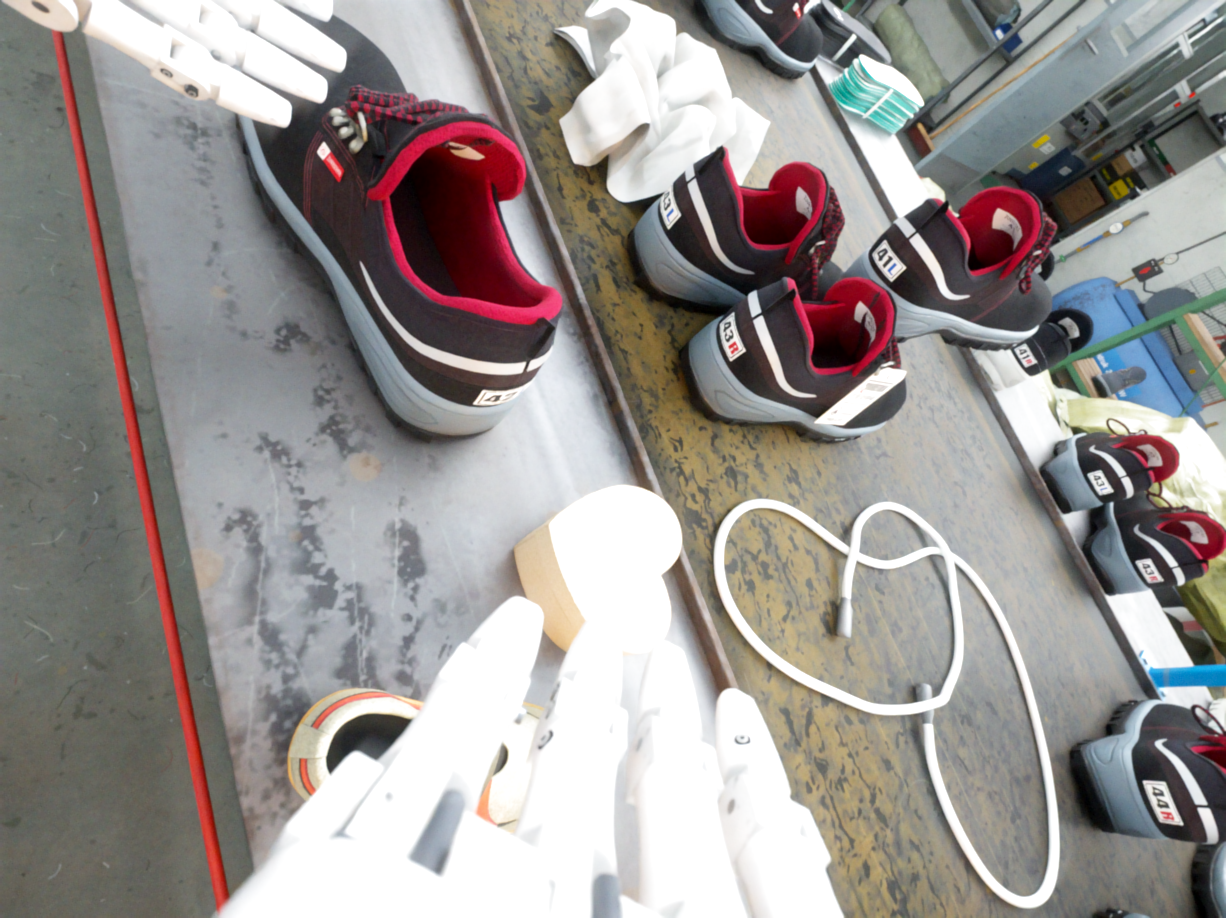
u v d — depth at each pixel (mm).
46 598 754
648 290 510
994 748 549
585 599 297
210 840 286
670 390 483
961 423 813
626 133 484
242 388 294
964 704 549
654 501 350
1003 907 469
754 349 422
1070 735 643
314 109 297
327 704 235
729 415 483
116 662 768
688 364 475
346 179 268
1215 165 3288
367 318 299
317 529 288
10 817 667
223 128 344
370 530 303
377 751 259
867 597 528
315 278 340
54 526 785
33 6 162
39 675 724
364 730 260
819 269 507
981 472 786
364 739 259
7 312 847
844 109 1080
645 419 453
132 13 177
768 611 448
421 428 322
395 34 461
